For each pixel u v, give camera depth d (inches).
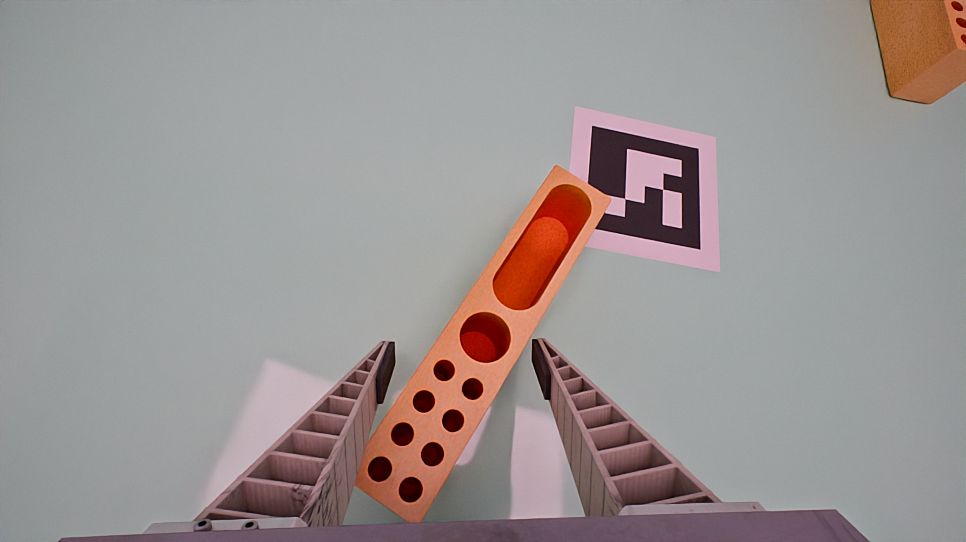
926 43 11.44
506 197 9.58
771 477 8.56
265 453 4.39
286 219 8.72
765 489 8.48
